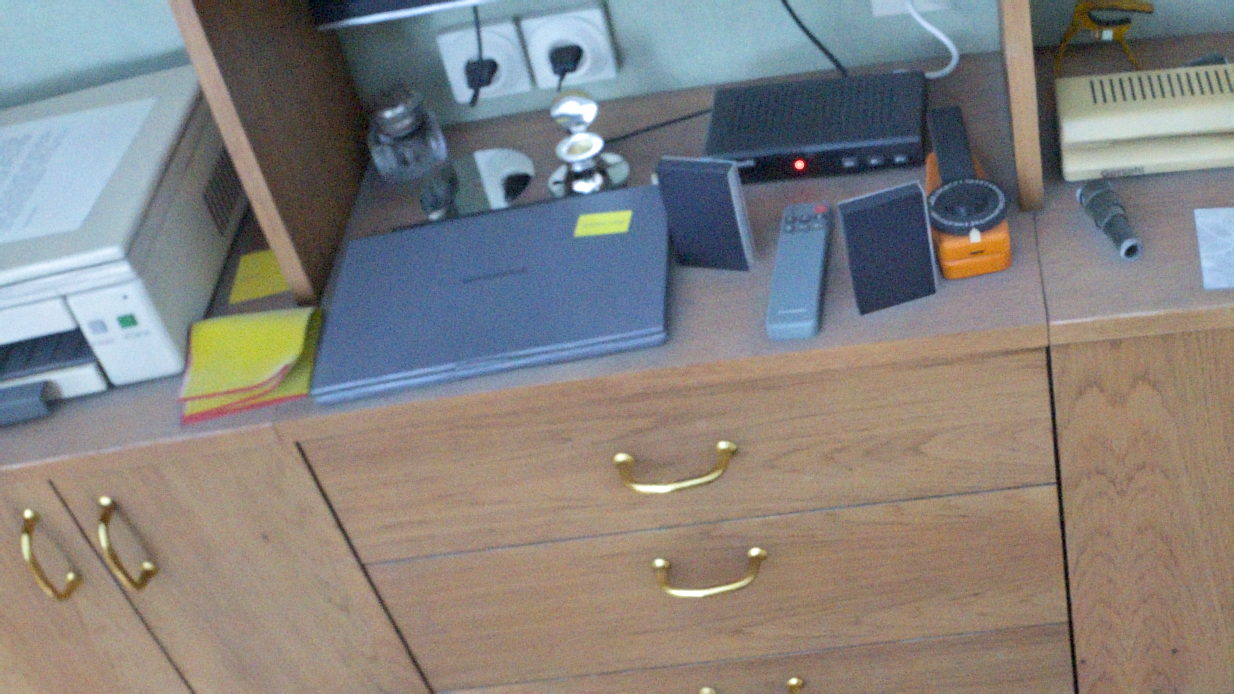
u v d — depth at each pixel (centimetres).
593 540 155.2
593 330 137.1
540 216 147.8
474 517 150.5
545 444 144.8
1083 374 147.4
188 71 144.6
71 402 138.1
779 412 146.0
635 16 157.5
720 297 142.8
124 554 146.9
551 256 143.9
